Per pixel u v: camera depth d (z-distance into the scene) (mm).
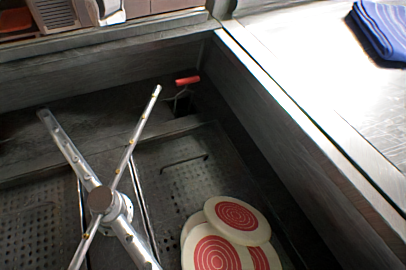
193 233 313
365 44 352
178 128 447
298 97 288
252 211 343
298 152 322
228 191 390
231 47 365
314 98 286
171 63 525
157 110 478
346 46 351
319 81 304
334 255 305
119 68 488
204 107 479
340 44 354
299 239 319
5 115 484
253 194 380
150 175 414
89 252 318
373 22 354
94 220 265
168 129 446
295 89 297
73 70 453
